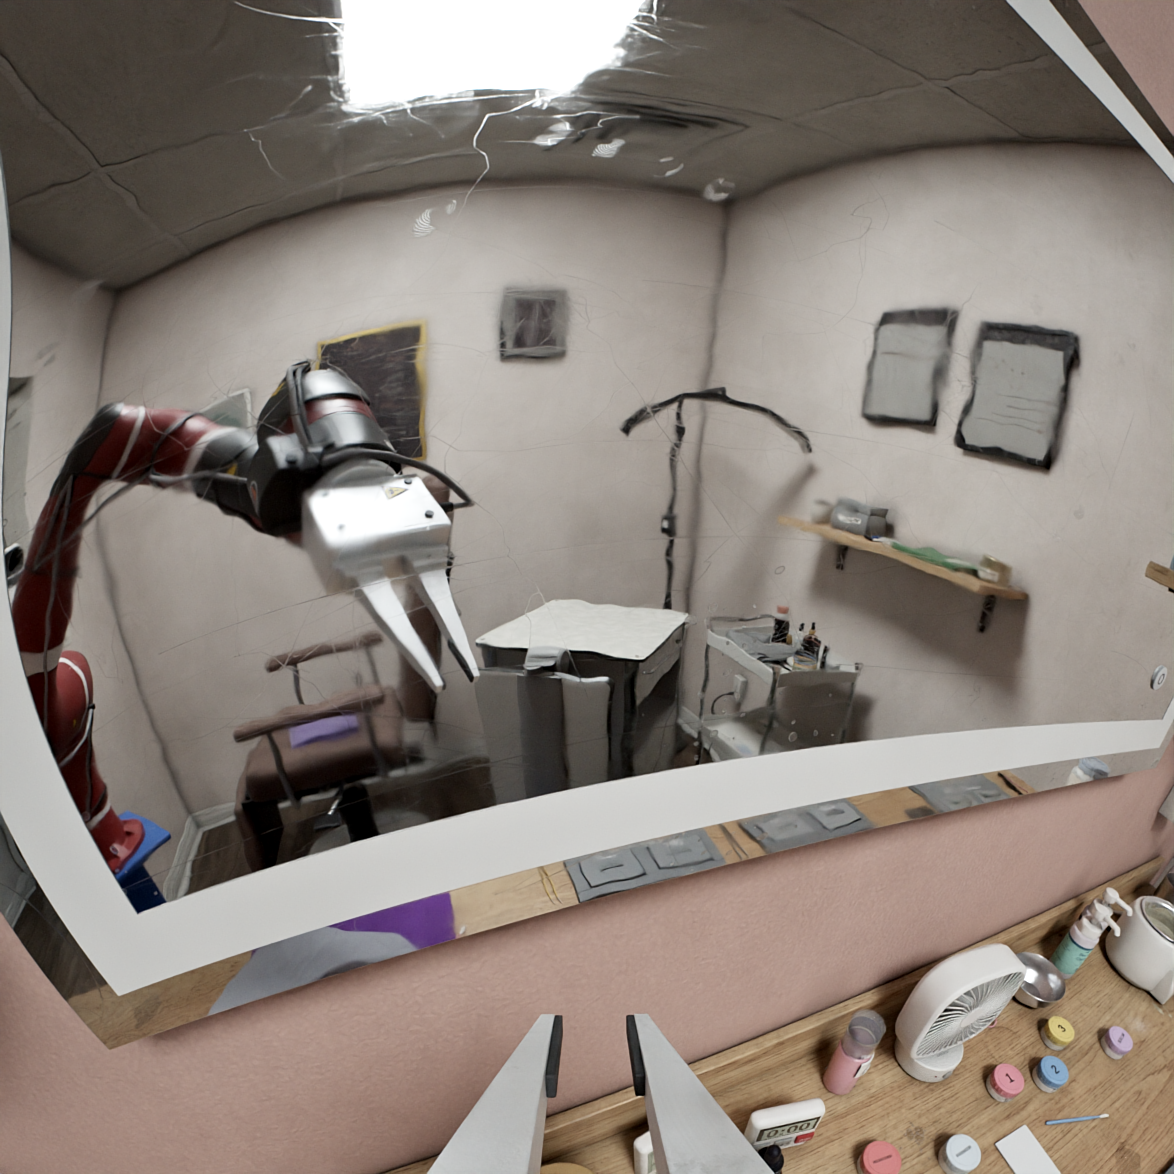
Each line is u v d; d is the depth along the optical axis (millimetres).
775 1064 580
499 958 320
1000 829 502
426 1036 334
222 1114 285
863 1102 572
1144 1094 599
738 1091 570
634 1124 524
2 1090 168
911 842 442
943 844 469
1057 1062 597
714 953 419
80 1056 200
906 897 502
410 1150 411
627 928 356
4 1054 162
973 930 641
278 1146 331
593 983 377
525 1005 359
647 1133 452
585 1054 432
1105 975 740
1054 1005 690
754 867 373
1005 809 481
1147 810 695
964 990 480
